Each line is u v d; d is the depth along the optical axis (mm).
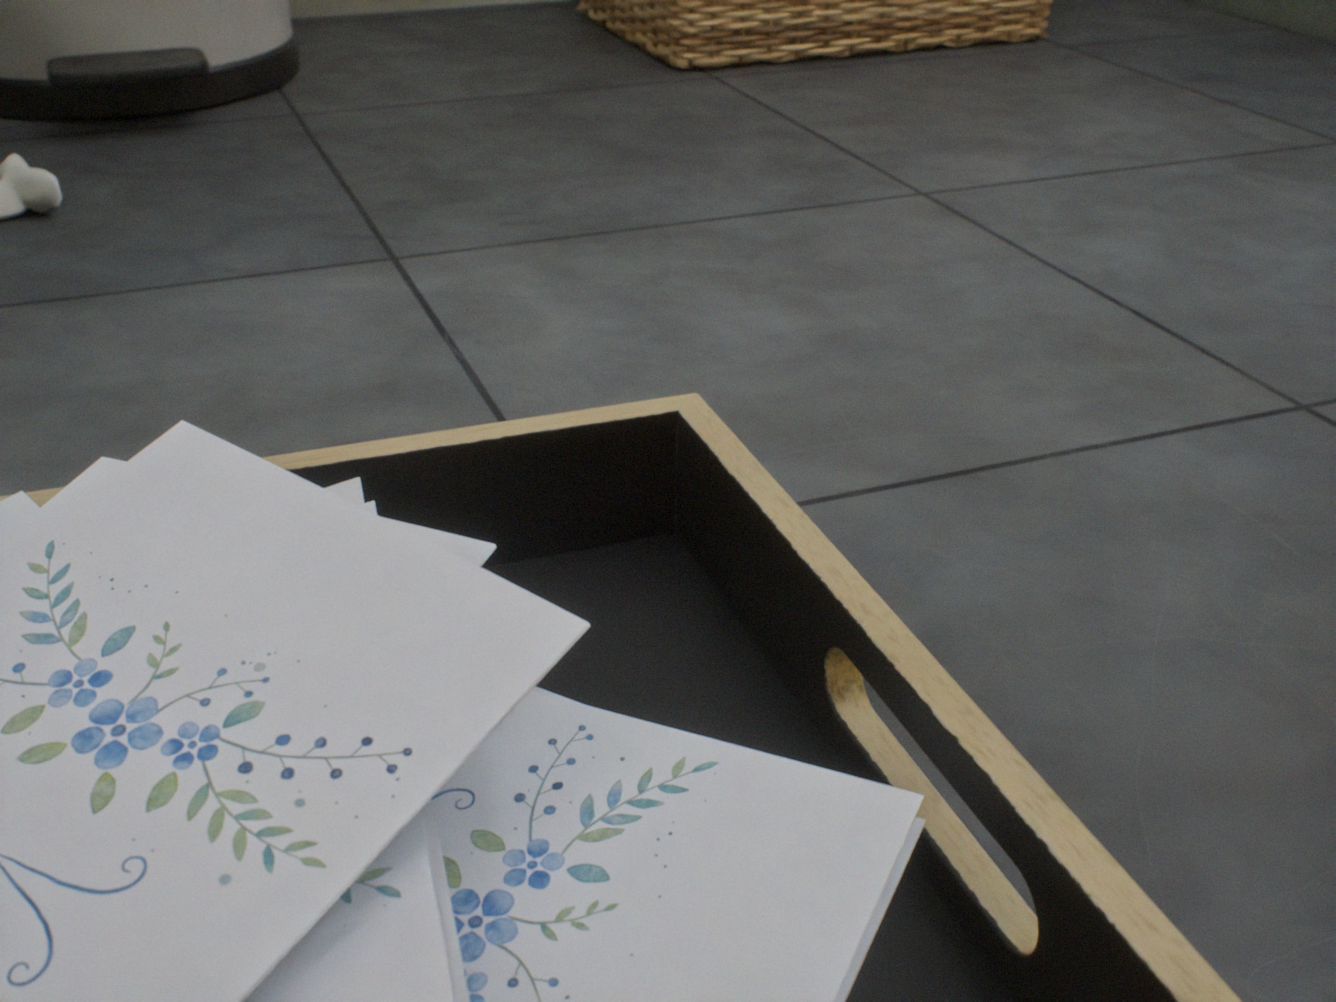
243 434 567
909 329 661
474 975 261
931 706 336
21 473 539
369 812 254
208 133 945
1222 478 538
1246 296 698
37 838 253
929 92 1045
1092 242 765
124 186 845
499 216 799
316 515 306
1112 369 623
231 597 291
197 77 932
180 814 255
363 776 259
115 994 232
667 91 1045
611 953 261
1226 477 538
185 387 605
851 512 515
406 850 262
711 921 265
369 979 242
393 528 302
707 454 452
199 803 256
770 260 740
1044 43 1188
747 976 254
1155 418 582
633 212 806
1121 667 434
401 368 622
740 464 440
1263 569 482
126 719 271
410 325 664
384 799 255
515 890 275
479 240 765
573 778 296
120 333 655
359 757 262
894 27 1138
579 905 270
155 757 264
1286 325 666
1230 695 422
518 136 941
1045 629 452
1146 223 792
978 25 1162
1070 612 460
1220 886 355
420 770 259
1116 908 281
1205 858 364
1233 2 1285
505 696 270
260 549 300
